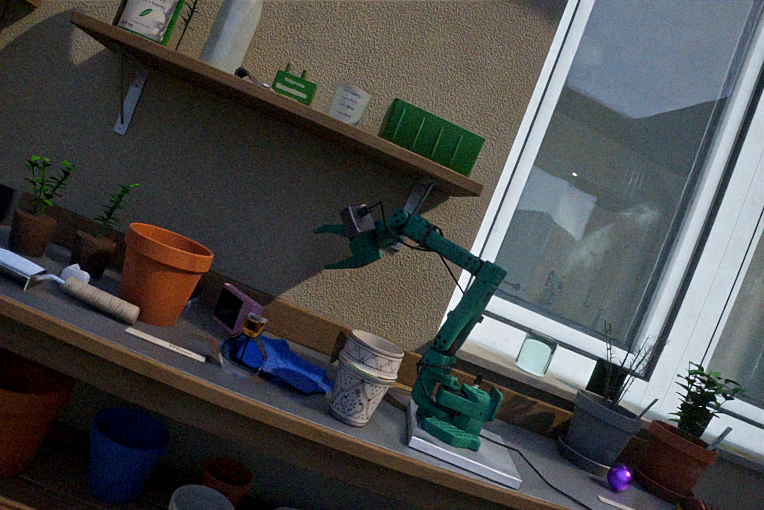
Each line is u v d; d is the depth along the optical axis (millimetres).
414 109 818
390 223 814
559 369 1184
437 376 760
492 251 1166
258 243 963
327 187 965
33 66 891
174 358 648
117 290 799
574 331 1204
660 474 905
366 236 842
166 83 919
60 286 684
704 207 1208
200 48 919
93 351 601
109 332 633
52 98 900
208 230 952
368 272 988
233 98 885
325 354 961
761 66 1204
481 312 774
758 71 1190
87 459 869
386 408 807
